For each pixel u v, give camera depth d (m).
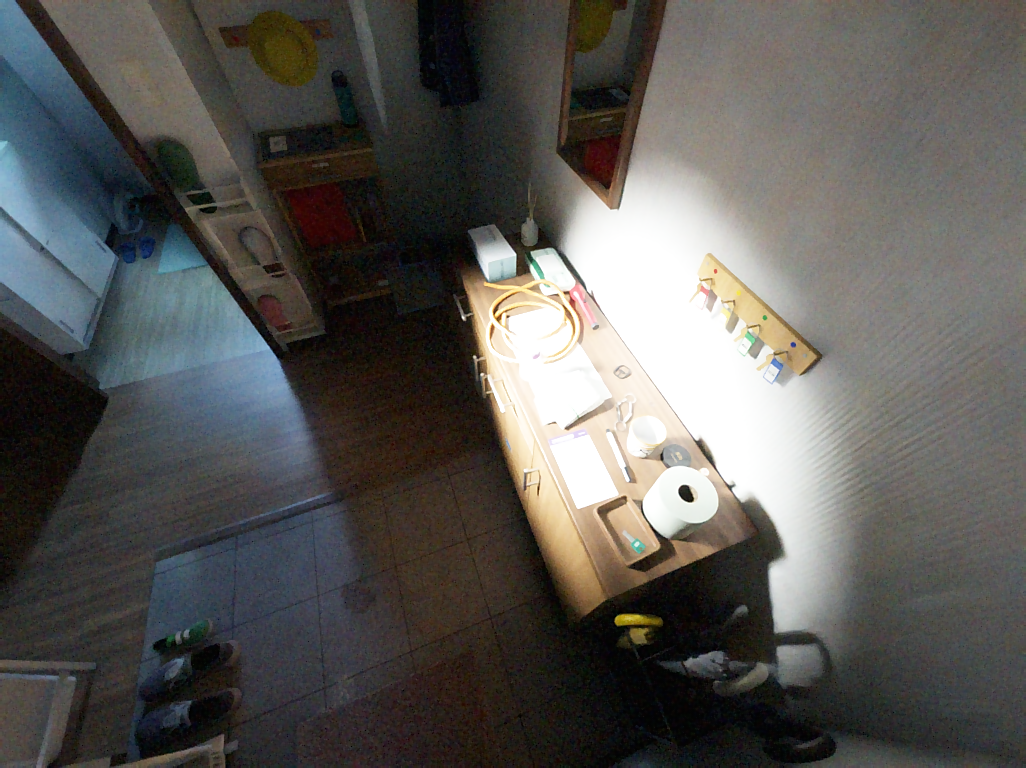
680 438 0.980
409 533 1.673
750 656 1.028
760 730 0.799
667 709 1.325
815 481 0.698
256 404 2.053
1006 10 0.370
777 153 0.601
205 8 1.599
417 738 1.285
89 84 1.208
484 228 1.359
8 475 1.824
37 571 1.587
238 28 1.659
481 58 1.630
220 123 1.488
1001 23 0.375
